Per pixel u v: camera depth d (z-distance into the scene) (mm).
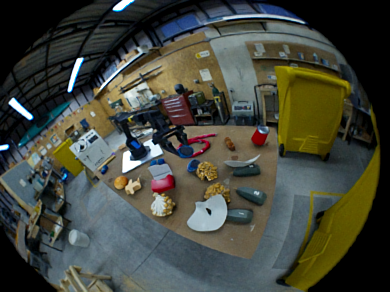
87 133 2336
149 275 665
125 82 3206
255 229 311
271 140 624
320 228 344
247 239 293
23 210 1459
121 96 3875
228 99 2325
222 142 774
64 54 942
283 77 667
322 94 467
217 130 917
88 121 4715
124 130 769
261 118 2241
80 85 3730
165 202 479
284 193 965
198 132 987
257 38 883
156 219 480
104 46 1724
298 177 1004
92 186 2334
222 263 659
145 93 3039
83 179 2820
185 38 1457
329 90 365
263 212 349
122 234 1180
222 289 398
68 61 1284
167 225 442
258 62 1317
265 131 527
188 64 2023
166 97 2787
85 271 591
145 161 869
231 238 319
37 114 2383
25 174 1290
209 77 2098
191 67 2063
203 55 1706
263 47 990
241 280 430
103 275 550
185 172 668
